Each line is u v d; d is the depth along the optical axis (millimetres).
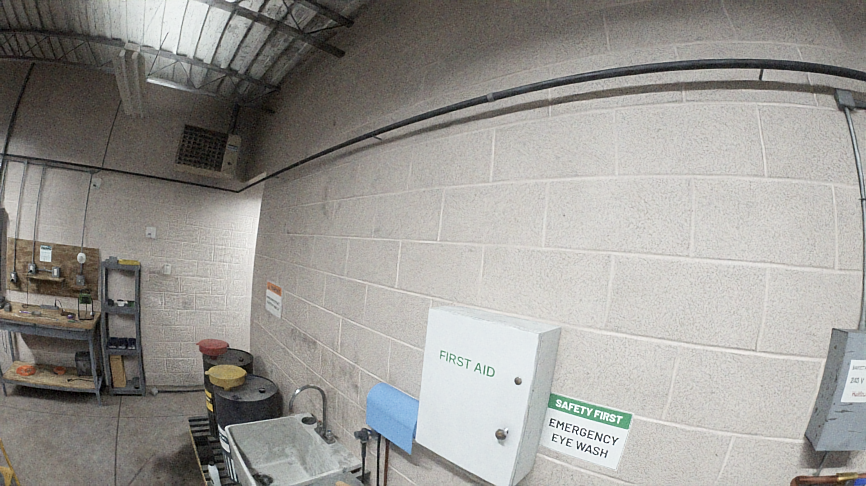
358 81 1710
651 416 616
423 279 1176
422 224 1207
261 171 2894
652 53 667
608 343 723
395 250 1298
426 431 899
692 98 601
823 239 366
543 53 908
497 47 1040
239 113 3267
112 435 1456
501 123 1005
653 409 617
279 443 1563
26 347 1214
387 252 1332
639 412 639
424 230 1196
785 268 439
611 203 752
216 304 3265
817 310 366
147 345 2562
